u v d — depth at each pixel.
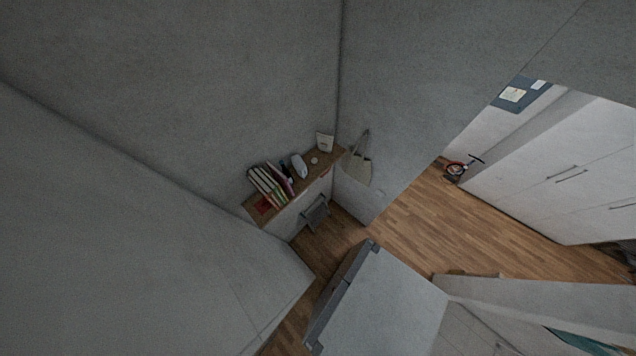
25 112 0.211
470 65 0.478
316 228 2.302
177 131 0.457
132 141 0.388
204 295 0.270
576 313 0.649
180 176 0.542
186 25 0.341
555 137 1.387
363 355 0.864
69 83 0.264
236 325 0.276
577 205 1.555
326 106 0.969
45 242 0.138
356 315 0.977
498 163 1.898
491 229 2.152
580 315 0.634
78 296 0.132
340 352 0.877
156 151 0.443
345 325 0.950
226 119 0.553
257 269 0.571
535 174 1.681
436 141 0.731
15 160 0.160
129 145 0.388
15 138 0.175
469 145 2.481
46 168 0.187
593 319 0.591
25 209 0.141
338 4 0.601
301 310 1.745
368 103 0.868
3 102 0.189
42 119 0.231
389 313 0.973
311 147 1.128
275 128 0.760
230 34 0.414
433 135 0.723
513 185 1.922
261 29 0.463
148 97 0.365
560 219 1.751
